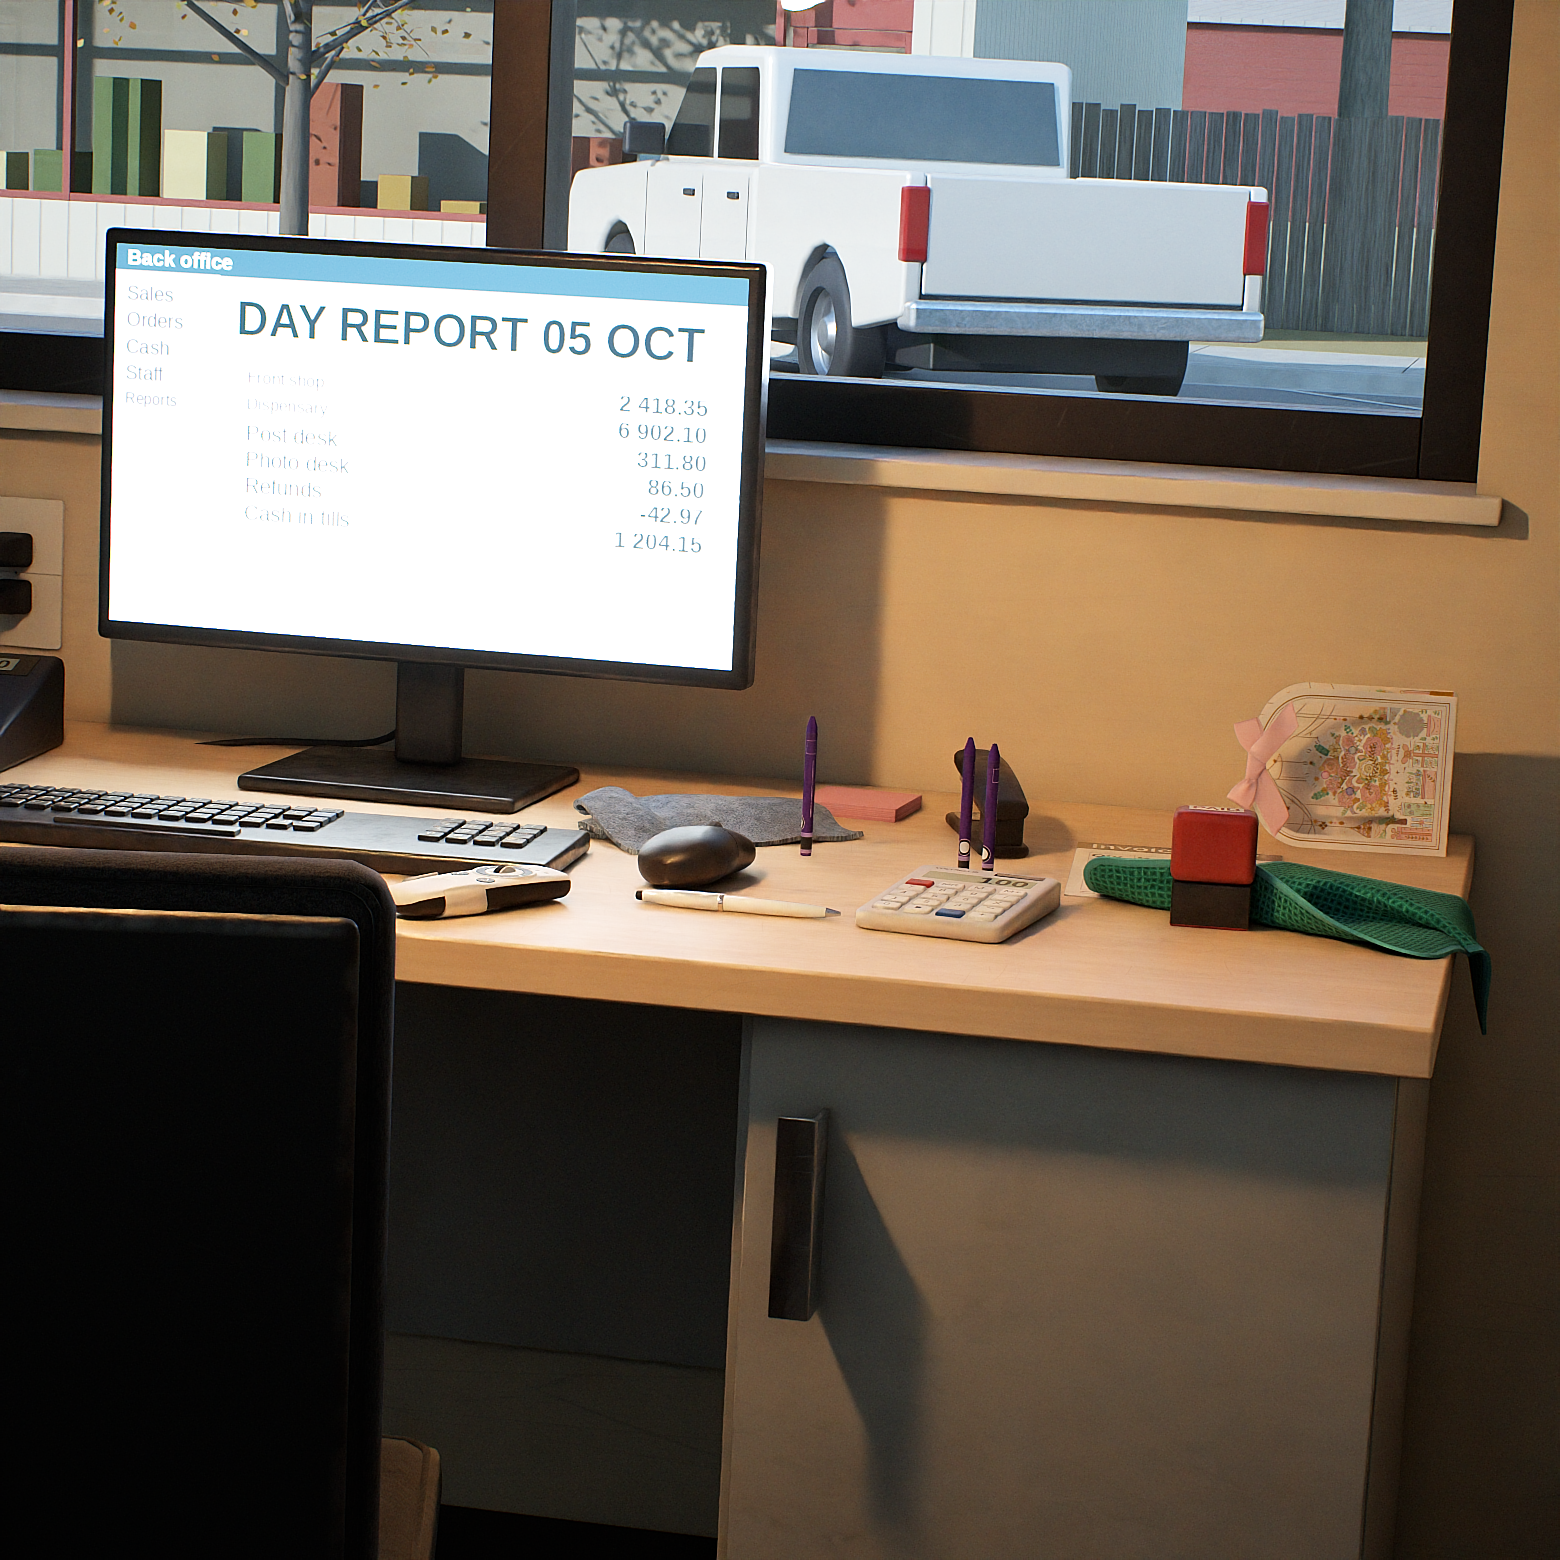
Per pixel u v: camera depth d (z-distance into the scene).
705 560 2.843
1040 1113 2.345
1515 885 2.943
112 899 1.768
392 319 2.876
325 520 2.913
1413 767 2.831
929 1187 2.367
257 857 1.785
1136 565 2.968
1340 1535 2.345
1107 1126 2.337
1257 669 2.960
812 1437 2.408
